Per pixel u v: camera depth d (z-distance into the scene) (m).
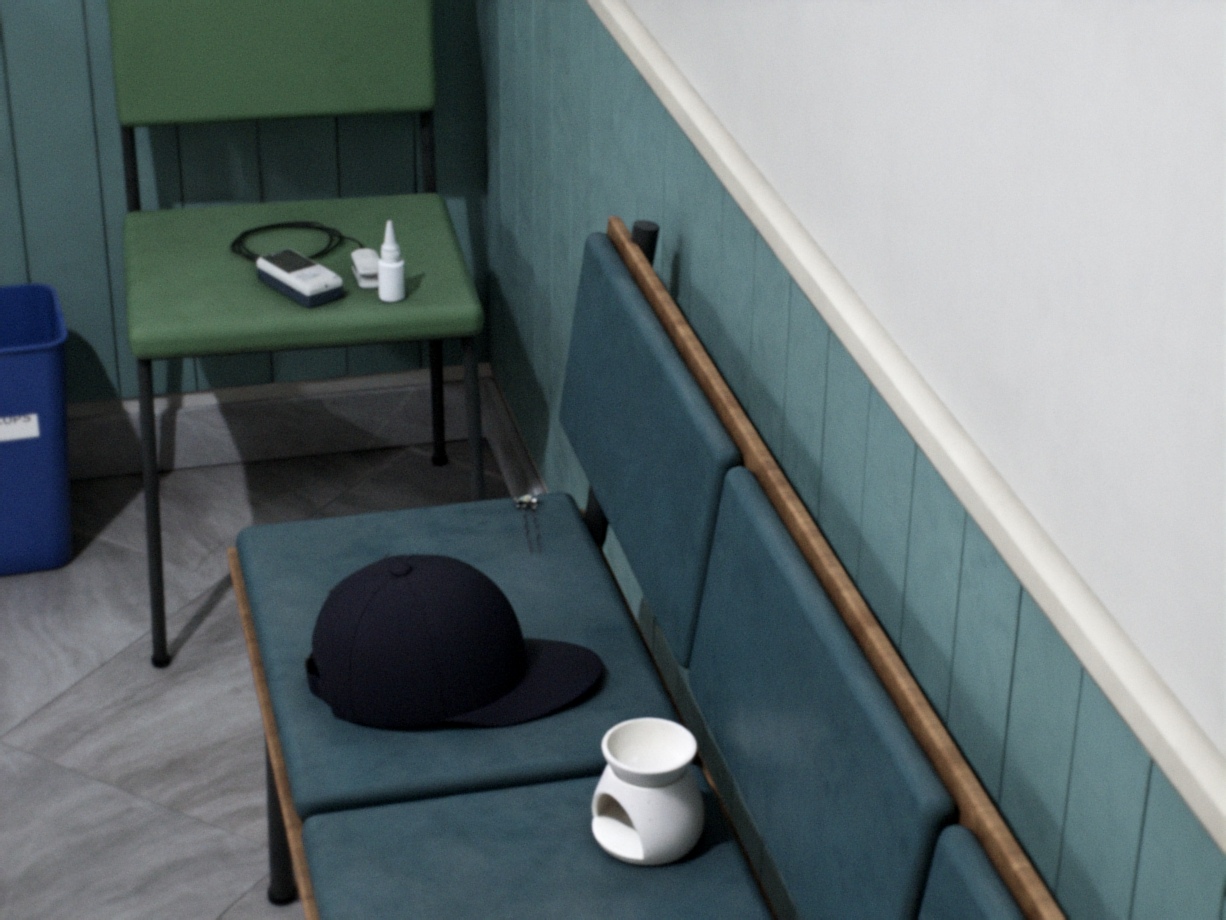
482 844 2.191
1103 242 1.590
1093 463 1.642
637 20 2.696
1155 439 1.545
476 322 3.142
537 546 2.647
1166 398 1.524
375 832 2.204
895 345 1.993
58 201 3.518
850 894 1.868
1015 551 1.742
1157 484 1.549
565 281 3.191
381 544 2.646
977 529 1.842
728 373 2.471
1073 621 1.654
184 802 3.020
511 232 3.517
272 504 3.666
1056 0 1.622
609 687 2.412
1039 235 1.690
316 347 3.164
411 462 3.785
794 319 2.236
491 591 2.358
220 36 3.328
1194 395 1.486
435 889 2.135
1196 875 1.538
